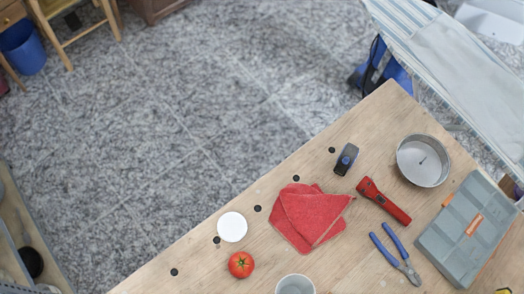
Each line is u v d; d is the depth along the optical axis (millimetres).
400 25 1212
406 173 959
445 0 2498
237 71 2131
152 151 1907
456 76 1115
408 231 909
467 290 851
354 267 868
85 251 1679
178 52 2166
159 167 1875
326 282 851
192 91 2063
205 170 1882
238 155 1925
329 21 2326
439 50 1170
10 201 1646
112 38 2190
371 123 1027
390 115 1041
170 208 1794
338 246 887
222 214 904
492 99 1111
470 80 1130
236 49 2194
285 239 884
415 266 873
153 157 1894
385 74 1840
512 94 1113
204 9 2313
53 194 1780
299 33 2270
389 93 1071
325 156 980
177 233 1747
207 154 1918
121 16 2265
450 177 974
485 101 1098
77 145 1896
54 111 1970
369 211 926
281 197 891
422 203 941
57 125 1936
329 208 911
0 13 1512
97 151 1889
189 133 1959
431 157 982
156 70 2108
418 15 1240
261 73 2134
